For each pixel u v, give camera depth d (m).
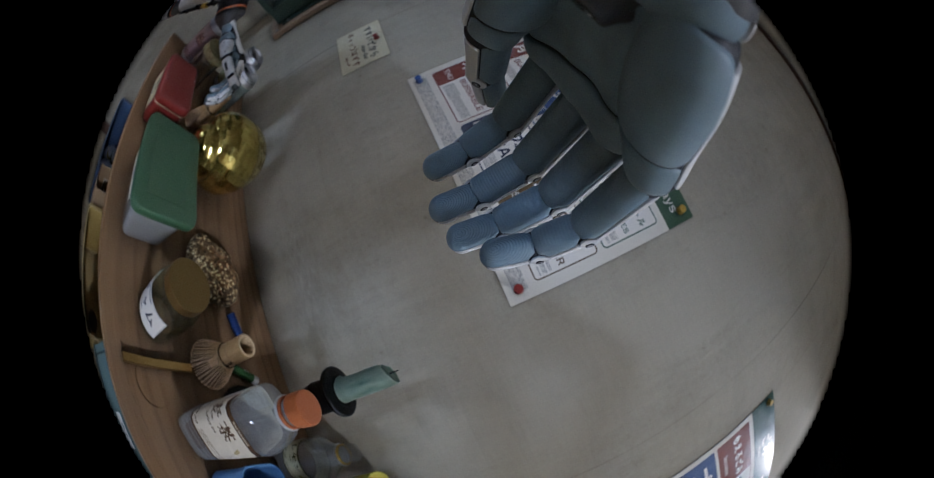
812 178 0.348
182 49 0.353
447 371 0.422
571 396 0.389
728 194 0.395
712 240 0.389
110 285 0.173
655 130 0.056
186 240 0.352
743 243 0.376
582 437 0.374
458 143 0.154
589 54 0.073
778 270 0.352
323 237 0.492
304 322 0.471
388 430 0.418
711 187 0.403
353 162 0.510
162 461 0.140
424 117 0.503
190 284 0.243
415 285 0.452
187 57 0.358
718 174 0.403
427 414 0.415
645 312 0.392
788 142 0.376
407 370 0.431
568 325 0.408
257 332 0.446
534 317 0.417
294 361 0.462
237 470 0.202
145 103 0.259
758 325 0.347
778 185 0.373
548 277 0.422
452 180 0.473
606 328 0.398
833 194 0.316
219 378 0.297
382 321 0.450
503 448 0.389
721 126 0.415
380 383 0.302
